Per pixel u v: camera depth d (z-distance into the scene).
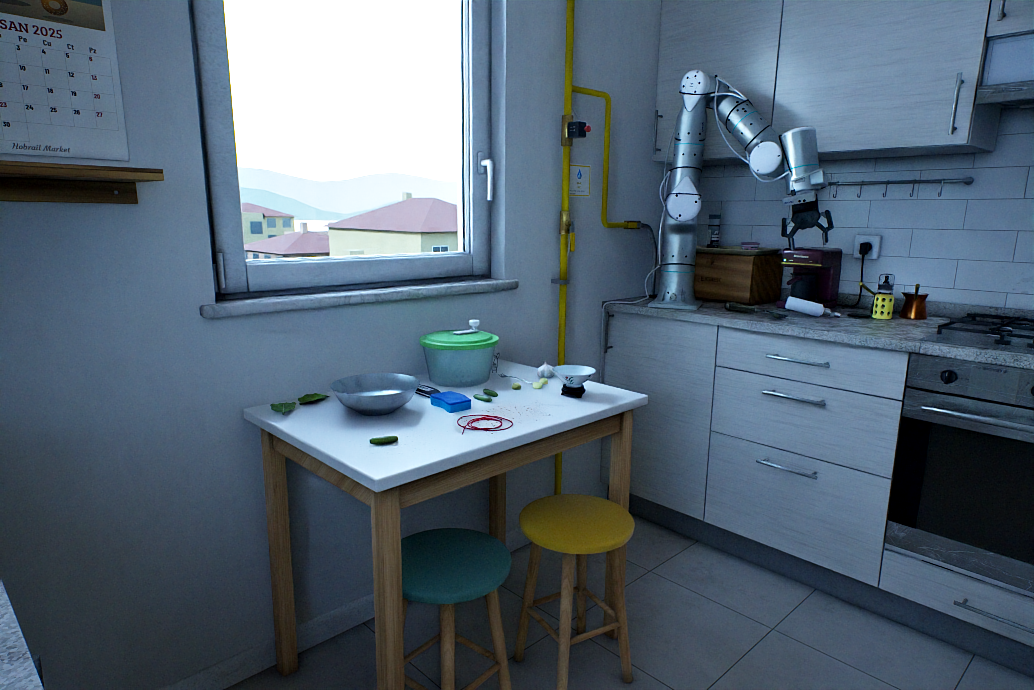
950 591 1.909
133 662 1.604
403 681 1.411
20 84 1.283
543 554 2.457
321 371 1.824
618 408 1.753
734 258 2.554
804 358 2.113
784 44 2.278
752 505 2.317
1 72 1.262
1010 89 1.861
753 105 2.382
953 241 2.281
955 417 1.786
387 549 1.324
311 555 1.896
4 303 1.321
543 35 2.196
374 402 1.567
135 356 1.497
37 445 1.397
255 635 1.815
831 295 2.477
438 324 2.082
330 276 1.849
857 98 2.139
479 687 1.773
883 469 1.990
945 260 2.305
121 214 1.435
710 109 2.502
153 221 1.479
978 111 1.971
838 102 2.180
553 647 1.937
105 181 1.396
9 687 0.493
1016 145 2.126
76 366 1.422
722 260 2.591
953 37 1.939
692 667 1.862
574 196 2.422
